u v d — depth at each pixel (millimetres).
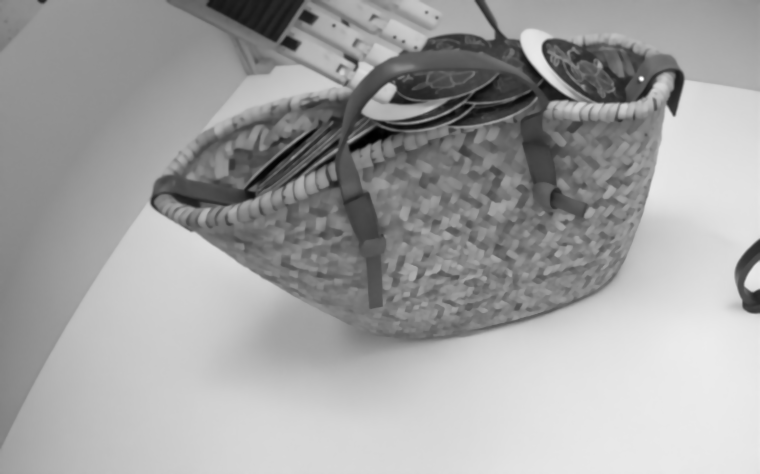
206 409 711
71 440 729
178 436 703
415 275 618
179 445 699
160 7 762
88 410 742
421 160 546
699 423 623
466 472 637
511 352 681
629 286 693
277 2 383
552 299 673
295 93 927
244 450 683
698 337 659
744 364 640
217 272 792
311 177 520
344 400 688
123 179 828
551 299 673
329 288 611
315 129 580
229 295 773
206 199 570
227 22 376
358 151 523
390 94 459
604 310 686
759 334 651
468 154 549
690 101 798
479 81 493
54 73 653
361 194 544
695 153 759
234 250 571
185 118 893
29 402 768
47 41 624
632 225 625
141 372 749
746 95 793
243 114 578
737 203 720
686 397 635
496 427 651
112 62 730
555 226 606
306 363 714
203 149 582
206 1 355
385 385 688
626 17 762
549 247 624
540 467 629
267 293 763
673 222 720
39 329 769
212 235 554
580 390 654
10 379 742
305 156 531
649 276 695
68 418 743
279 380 711
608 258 649
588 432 635
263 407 700
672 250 705
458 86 493
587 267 651
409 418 668
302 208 539
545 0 772
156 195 549
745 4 690
